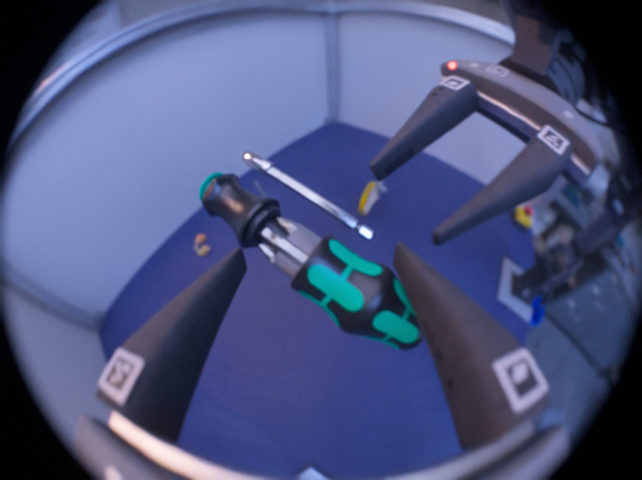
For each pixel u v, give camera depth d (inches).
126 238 14.95
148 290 16.14
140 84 8.47
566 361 22.74
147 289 16.20
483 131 18.05
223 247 18.77
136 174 13.20
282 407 10.88
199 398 10.76
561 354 25.31
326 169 24.73
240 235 3.49
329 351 13.22
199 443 8.31
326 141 29.08
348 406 10.80
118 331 13.14
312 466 7.87
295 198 21.96
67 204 7.30
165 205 17.93
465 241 17.70
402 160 3.74
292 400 11.20
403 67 18.83
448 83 2.87
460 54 12.44
